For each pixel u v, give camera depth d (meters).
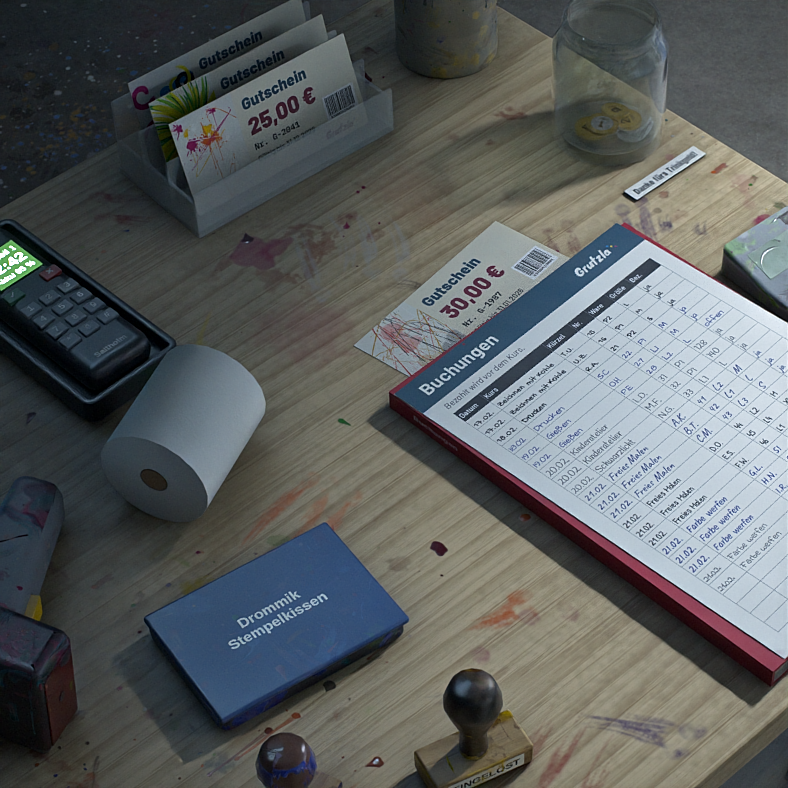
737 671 1.151
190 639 1.160
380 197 1.438
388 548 1.223
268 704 1.141
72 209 1.443
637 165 1.451
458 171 1.454
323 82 1.456
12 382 1.329
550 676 1.155
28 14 2.899
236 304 1.370
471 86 1.519
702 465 1.238
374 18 1.582
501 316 1.331
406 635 1.178
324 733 1.134
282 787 1.037
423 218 1.421
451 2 1.478
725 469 1.235
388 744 1.128
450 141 1.477
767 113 2.682
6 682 1.094
